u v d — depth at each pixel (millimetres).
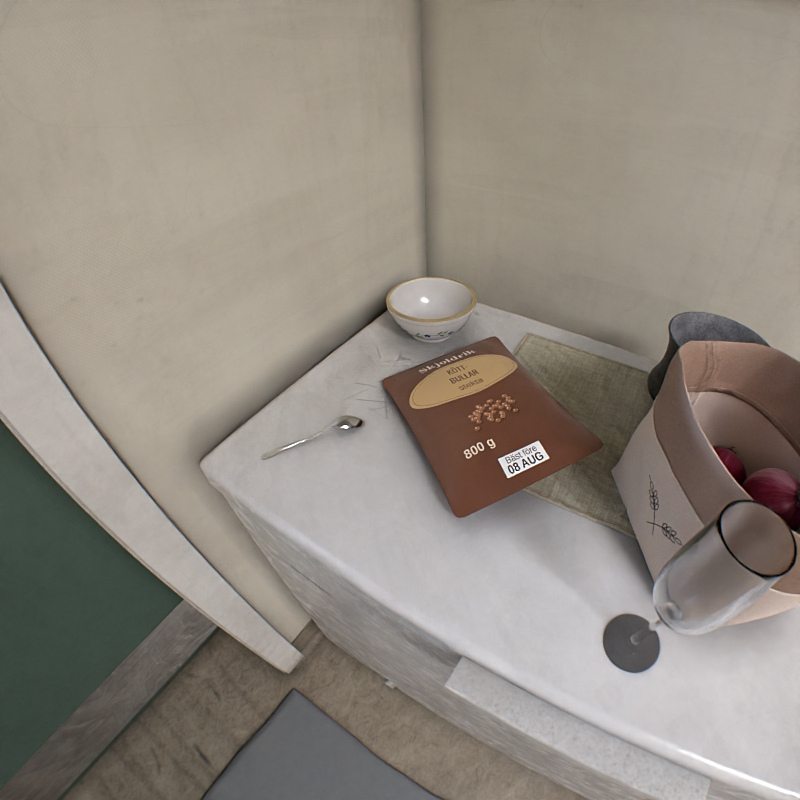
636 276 677
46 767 634
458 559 421
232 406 590
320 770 832
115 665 784
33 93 244
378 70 571
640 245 641
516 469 450
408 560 422
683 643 338
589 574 401
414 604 386
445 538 440
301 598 783
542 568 409
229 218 474
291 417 582
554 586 394
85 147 303
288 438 553
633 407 578
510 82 592
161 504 528
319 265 641
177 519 561
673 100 484
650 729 285
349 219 659
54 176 291
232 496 499
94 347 385
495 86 608
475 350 609
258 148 466
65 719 676
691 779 259
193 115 379
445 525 452
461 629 367
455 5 550
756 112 431
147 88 326
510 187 708
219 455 531
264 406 649
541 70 555
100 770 765
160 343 455
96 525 674
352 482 498
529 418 484
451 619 374
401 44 584
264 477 504
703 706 292
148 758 812
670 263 629
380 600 398
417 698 879
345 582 427
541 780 808
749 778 239
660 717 291
